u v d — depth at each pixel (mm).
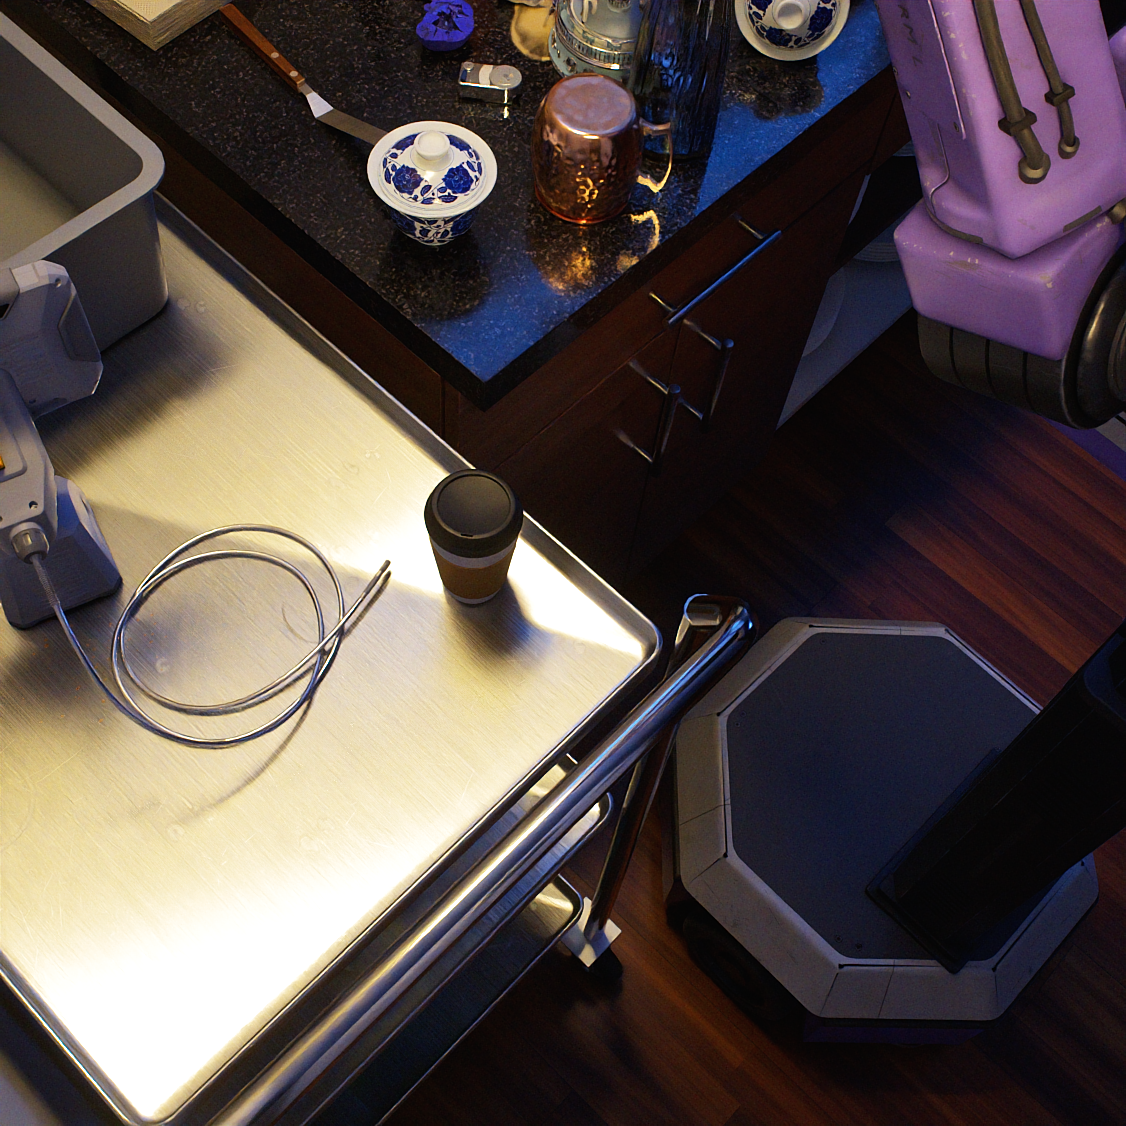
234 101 1192
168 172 1258
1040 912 1568
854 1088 1703
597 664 996
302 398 1088
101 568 972
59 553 937
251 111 1188
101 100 1021
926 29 536
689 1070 1699
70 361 850
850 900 1558
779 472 2127
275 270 1224
